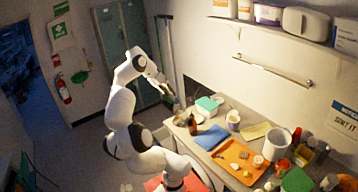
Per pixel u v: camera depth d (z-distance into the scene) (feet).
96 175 6.508
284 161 2.843
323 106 2.763
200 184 3.623
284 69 3.371
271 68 3.656
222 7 3.437
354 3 1.658
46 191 5.425
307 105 3.125
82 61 8.312
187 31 5.752
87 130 8.996
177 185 3.174
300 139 3.424
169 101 8.554
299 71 3.066
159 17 6.882
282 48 3.228
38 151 7.550
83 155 7.472
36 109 11.371
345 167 2.409
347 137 2.327
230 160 3.359
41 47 6.715
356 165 2.265
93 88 9.202
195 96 6.926
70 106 8.753
